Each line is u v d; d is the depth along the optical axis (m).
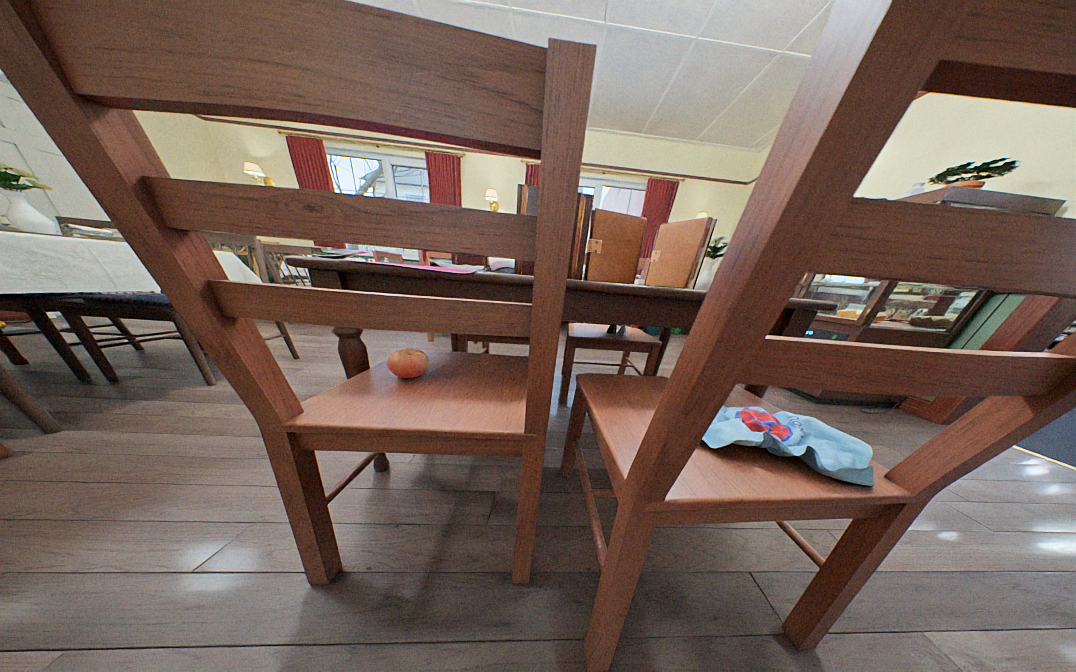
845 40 0.114
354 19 0.173
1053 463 1.143
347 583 0.500
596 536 0.458
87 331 1.083
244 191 0.227
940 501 0.854
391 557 0.552
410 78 0.189
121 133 0.214
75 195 2.144
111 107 0.207
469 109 0.201
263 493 0.676
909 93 0.114
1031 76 0.116
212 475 0.717
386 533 0.600
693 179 3.170
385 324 0.291
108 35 0.177
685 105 2.411
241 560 0.523
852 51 0.110
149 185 0.230
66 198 2.100
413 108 0.196
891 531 0.362
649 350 1.221
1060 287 0.170
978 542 0.709
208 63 0.181
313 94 0.187
